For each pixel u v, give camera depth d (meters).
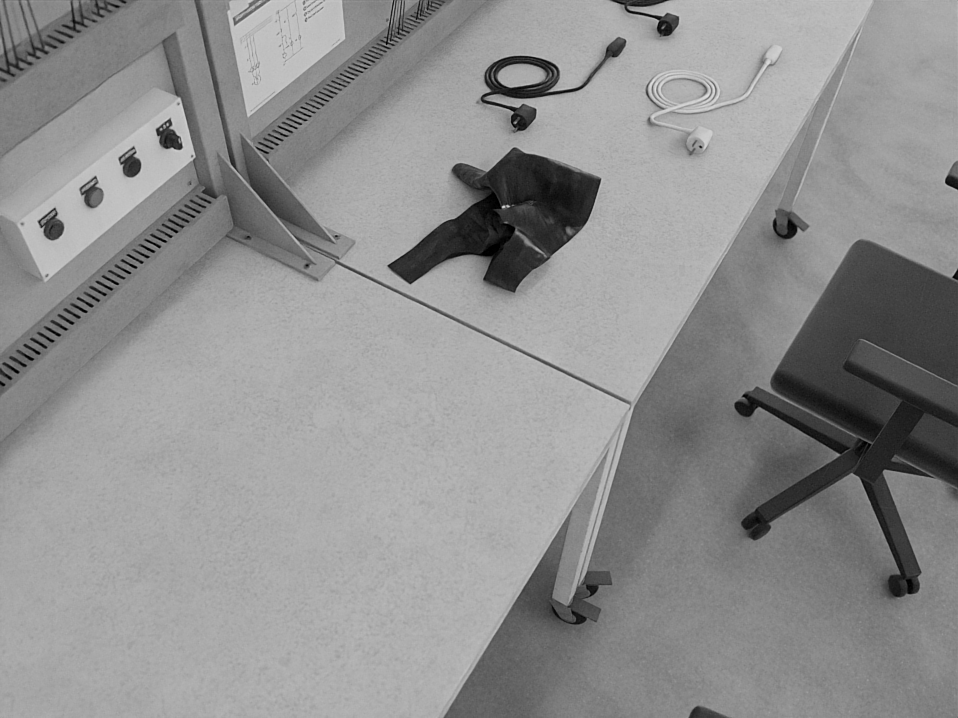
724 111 1.757
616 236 1.539
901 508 2.089
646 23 1.936
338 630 1.112
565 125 1.716
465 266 1.487
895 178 2.798
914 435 1.634
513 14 1.942
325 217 1.548
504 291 1.456
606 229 1.548
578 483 1.247
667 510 2.073
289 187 1.464
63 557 1.158
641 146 1.685
